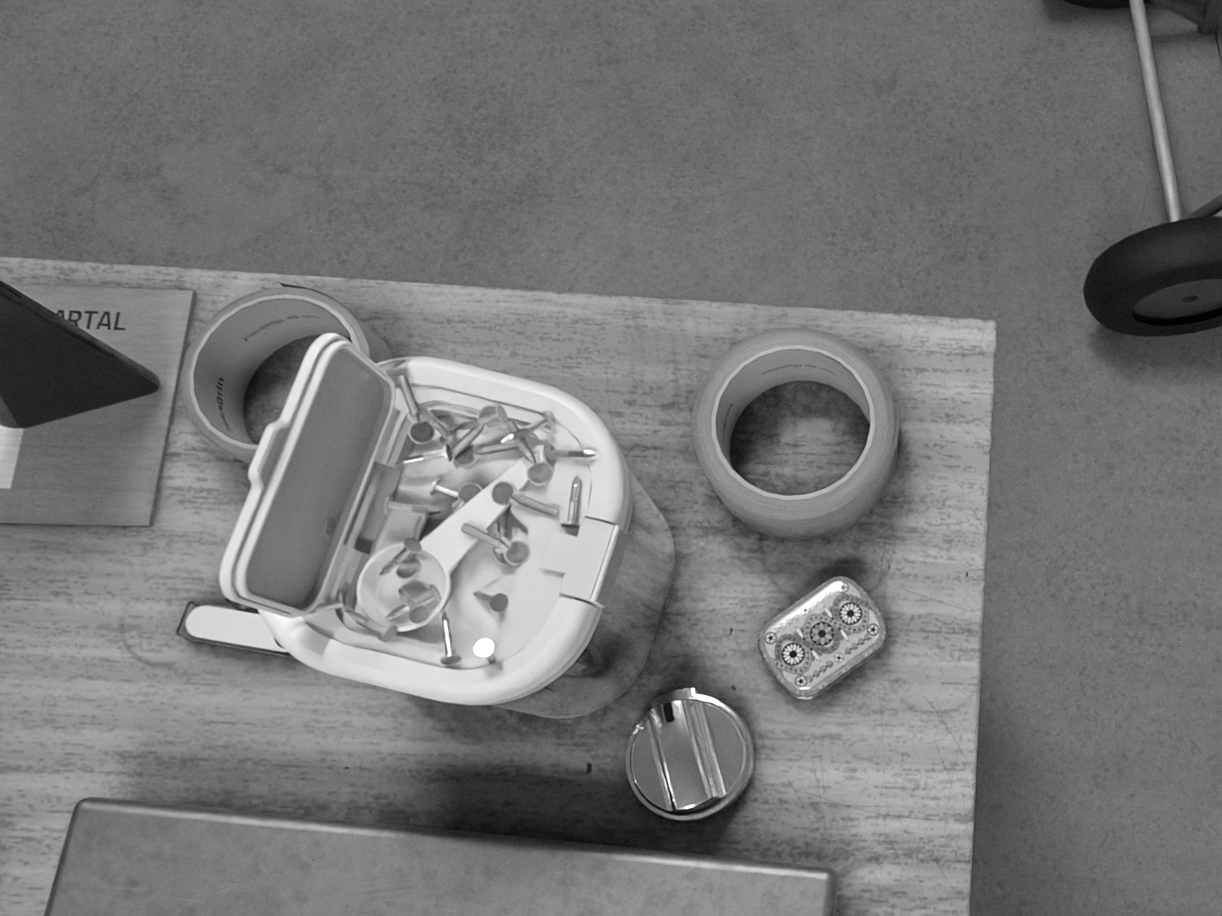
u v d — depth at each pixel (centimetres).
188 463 67.5
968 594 68.5
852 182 170.6
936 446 70.5
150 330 68.9
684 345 71.0
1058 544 159.7
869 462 65.1
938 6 178.3
